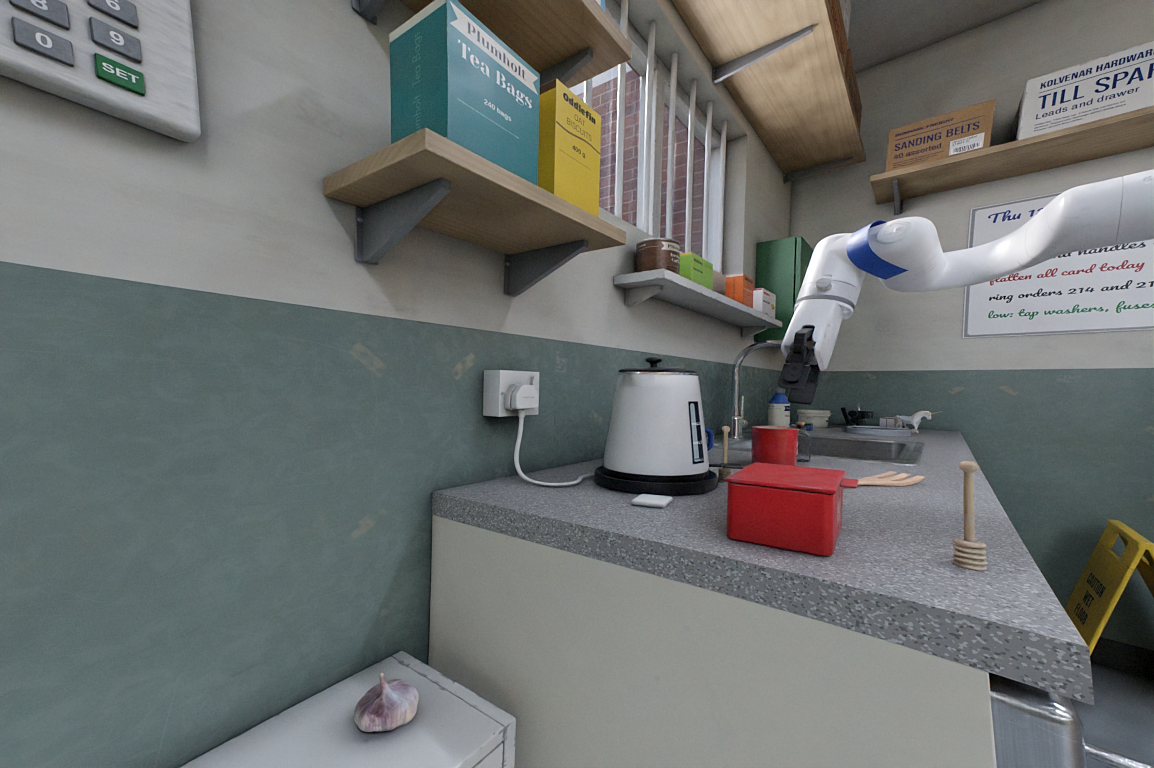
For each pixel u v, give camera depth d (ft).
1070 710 1.049
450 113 1.494
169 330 1.405
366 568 1.902
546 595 1.739
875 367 6.425
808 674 1.227
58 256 1.245
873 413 6.434
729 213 5.524
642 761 1.506
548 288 2.744
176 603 1.442
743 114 5.282
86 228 1.282
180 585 1.447
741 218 5.442
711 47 4.301
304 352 1.696
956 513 1.899
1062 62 5.538
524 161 1.768
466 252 2.264
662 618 1.466
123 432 1.336
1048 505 5.485
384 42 1.925
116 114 1.301
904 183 5.800
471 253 2.288
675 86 4.157
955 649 1.060
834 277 2.158
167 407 1.405
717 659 1.365
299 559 1.702
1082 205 1.684
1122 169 5.245
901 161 5.602
